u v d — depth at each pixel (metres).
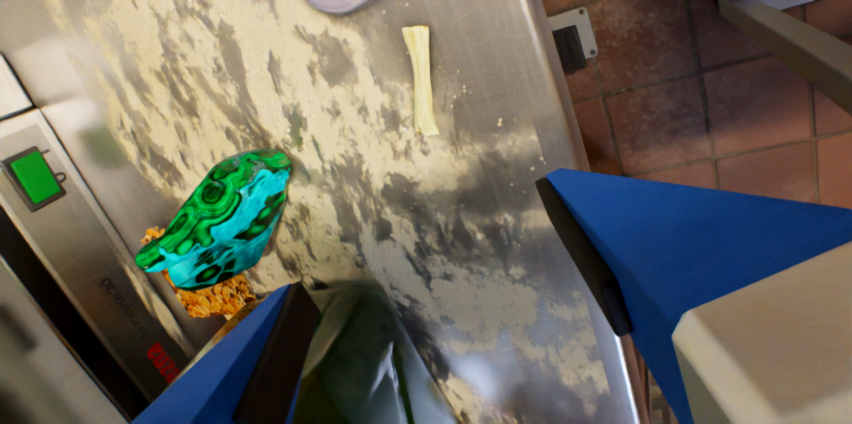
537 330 0.327
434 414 0.359
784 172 0.989
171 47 0.316
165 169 0.379
